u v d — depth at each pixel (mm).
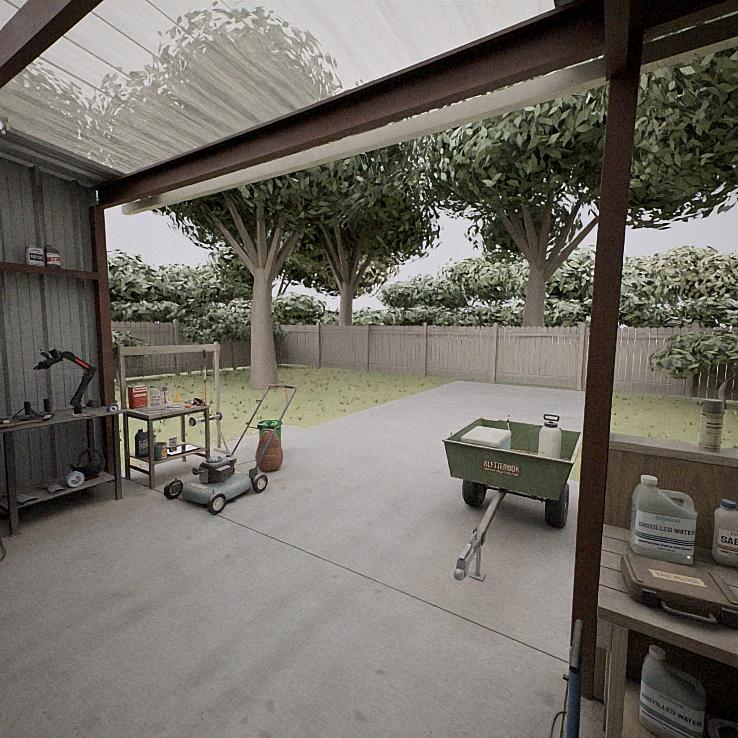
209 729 1678
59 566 2784
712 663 1579
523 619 2318
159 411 4162
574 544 3130
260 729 1678
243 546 3036
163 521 3415
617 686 1187
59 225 3842
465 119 2322
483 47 1940
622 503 1694
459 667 1986
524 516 3578
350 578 2664
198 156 3174
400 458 5112
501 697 1833
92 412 3736
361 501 3836
